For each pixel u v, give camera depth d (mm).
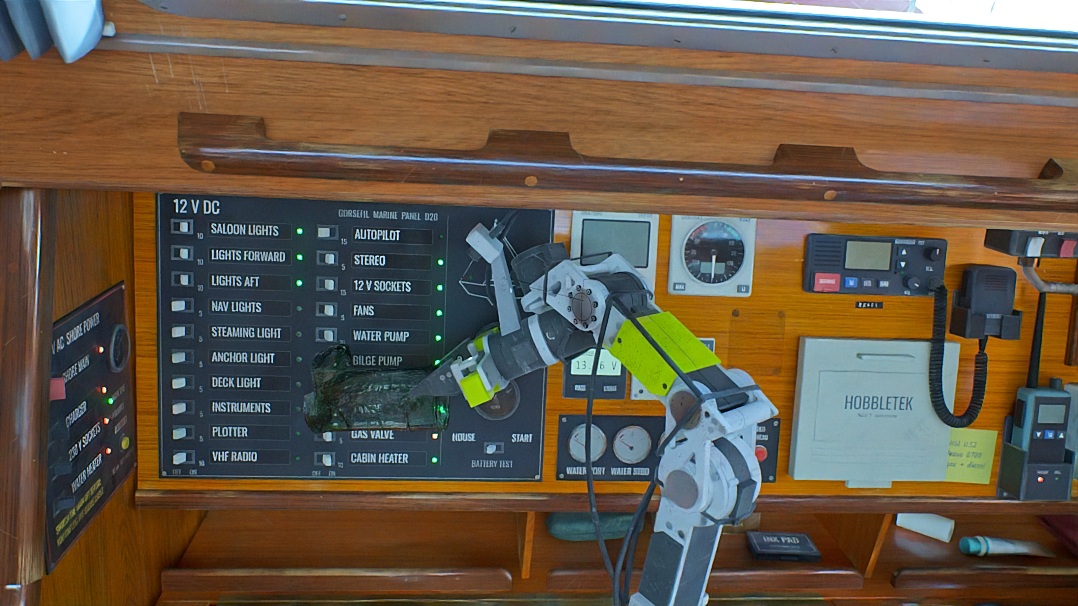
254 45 663
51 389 809
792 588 1253
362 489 1084
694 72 699
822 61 707
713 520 773
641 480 1116
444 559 1275
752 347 1111
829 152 761
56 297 827
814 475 1112
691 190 725
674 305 1093
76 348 868
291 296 1040
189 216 1015
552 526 1335
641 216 1061
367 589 1188
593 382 818
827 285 1087
